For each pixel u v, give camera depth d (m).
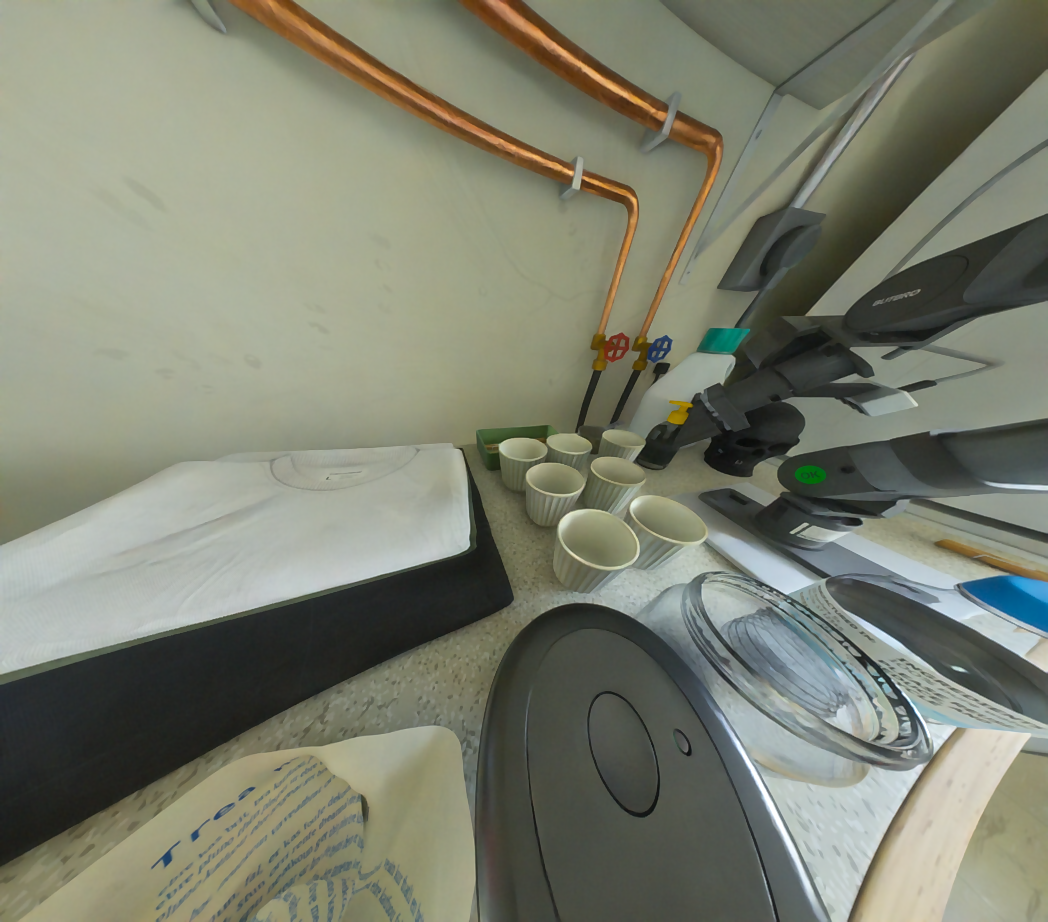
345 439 0.491
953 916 0.680
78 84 0.265
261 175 0.298
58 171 0.279
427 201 0.341
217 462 0.293
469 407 0.545
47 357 0.334
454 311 0.419
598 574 0.198
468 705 0.182
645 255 0.482
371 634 0.201
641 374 0.675
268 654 0.194
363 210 0.328
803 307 0.744
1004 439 0.210
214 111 0.279
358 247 0.342
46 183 0.281
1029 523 0.449
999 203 0.441
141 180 0.287
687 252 0.511
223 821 0.149
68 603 0.172
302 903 0.123
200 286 0.325
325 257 0.338
